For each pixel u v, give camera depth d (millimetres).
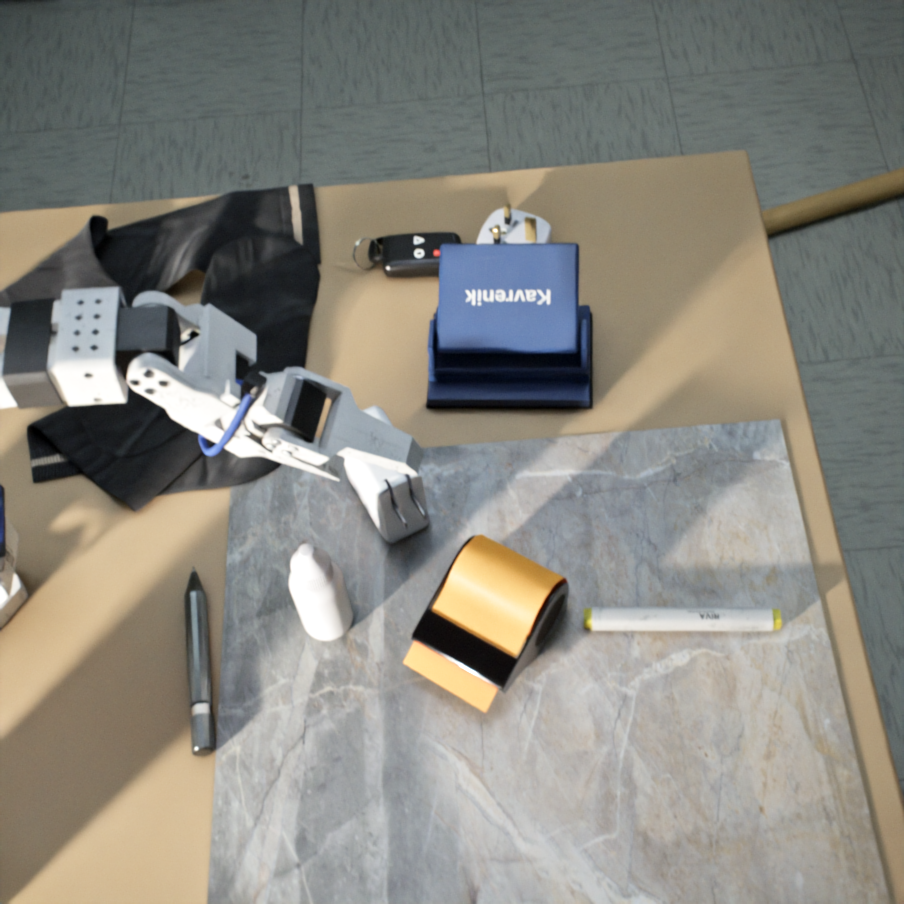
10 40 2404
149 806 812
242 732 832
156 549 910
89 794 818
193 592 875
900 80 2193
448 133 2201
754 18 2301
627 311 995
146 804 812
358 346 995
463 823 791
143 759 828
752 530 885
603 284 1011
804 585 860
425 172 2156
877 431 1825
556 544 890
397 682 843
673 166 1073
